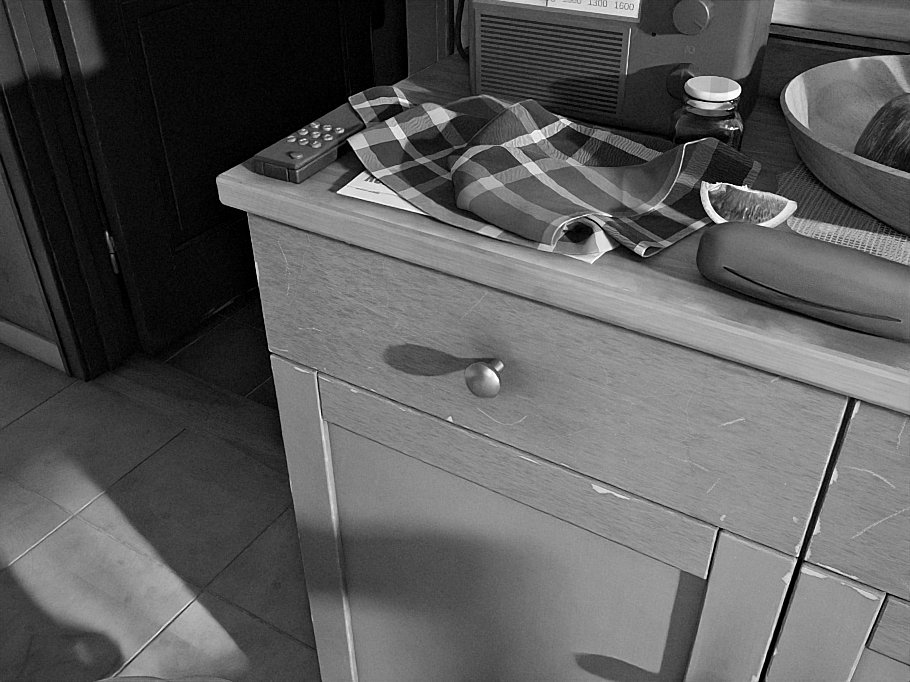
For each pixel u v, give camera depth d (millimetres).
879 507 580
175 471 1745
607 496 709
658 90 765
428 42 1062
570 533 766
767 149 777
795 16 806
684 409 624
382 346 760
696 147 676
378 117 795
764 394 583
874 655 656
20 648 1413
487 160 690
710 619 717
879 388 522
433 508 853
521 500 767
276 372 863
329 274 750
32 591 1506
